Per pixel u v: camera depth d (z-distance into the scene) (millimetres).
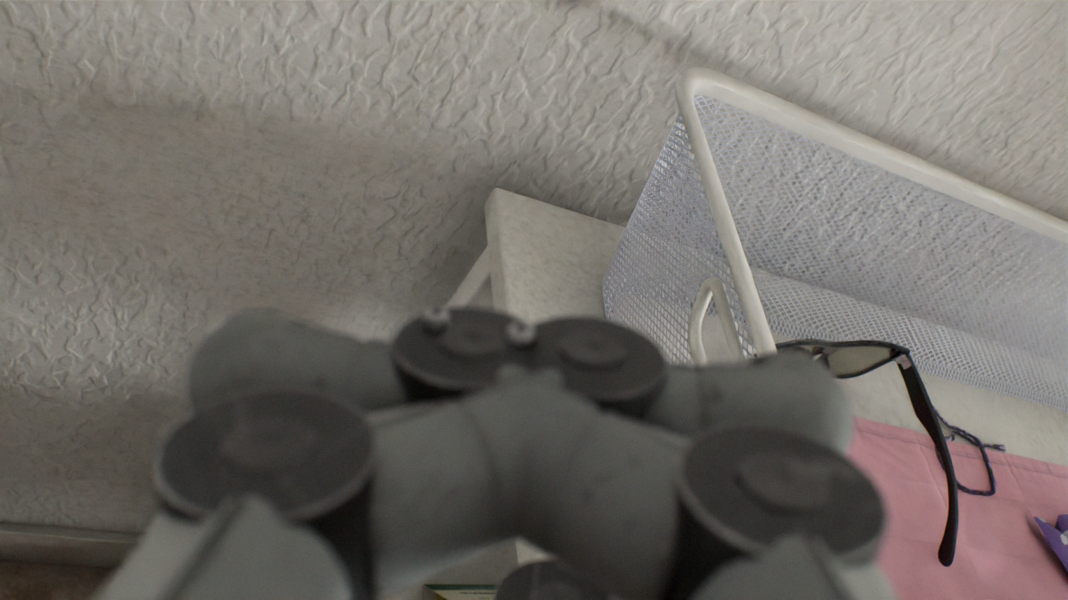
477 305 585
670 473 73
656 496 72
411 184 575
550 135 554
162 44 472
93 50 470
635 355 89
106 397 731
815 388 89
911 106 568
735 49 516
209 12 460
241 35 473
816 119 505
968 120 584
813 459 75
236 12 461
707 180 403
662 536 71
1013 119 588
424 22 479
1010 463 656
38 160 525
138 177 544
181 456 68
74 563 957
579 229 566
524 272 514
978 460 637
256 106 511
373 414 80
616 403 83
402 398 85
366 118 527
